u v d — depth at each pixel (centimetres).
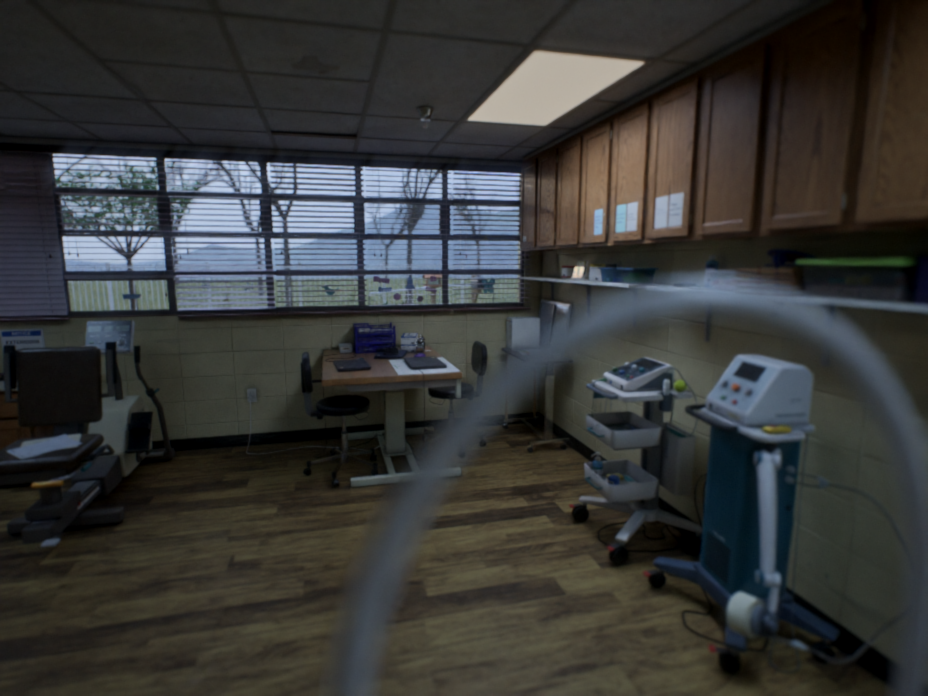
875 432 197.3
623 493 277.9
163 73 252.0
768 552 186.1
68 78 258.8
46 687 195.3
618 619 232.2
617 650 213.7
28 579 262.0
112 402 389.1
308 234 444.1
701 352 288.1
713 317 278.0
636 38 213.2
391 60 236.2
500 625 228.5
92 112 316.9
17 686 195.8
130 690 193.9
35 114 320.8
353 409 373.4
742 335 259.0
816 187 182.1
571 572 267.5
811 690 193.6
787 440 193.3
